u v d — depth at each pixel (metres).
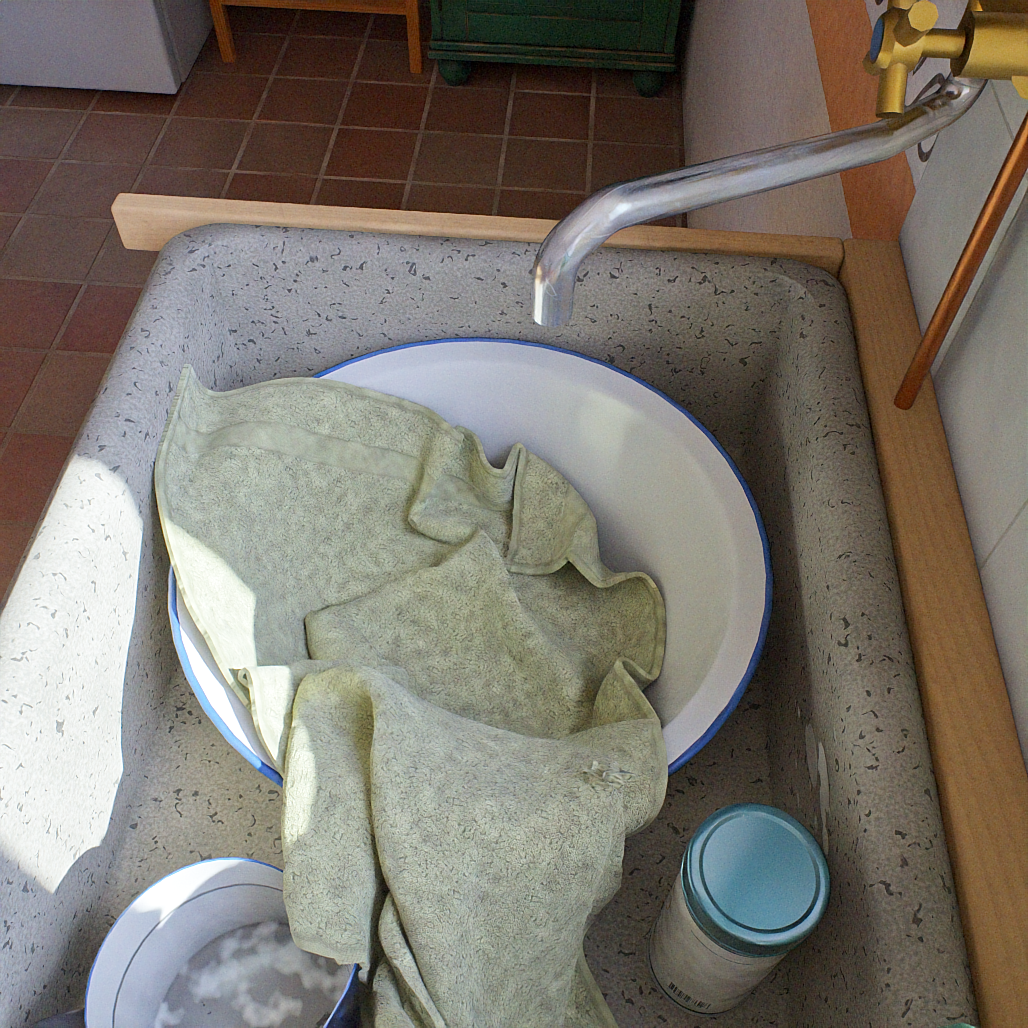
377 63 2.505
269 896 0.573
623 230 0.750
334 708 0.587
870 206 0.845
